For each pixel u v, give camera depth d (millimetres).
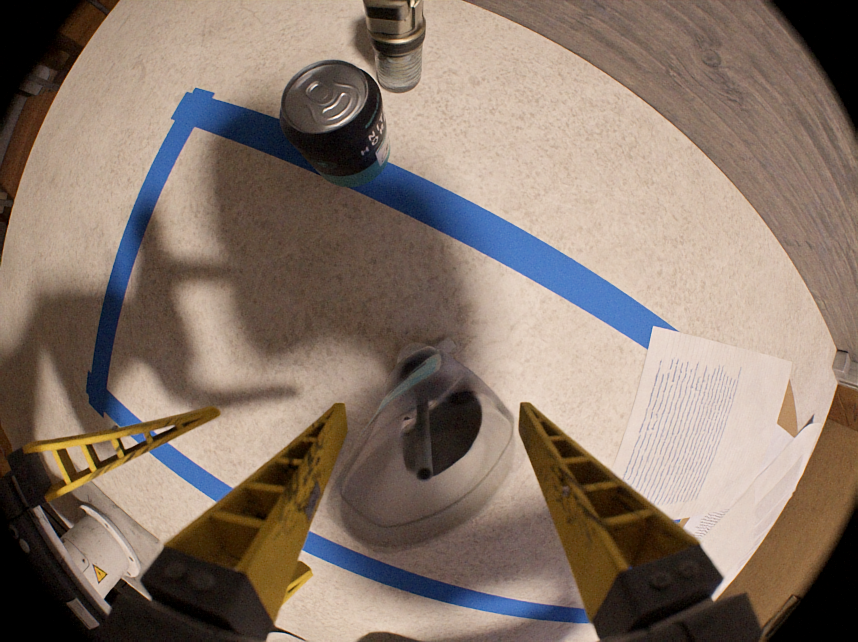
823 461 639
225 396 280
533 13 228
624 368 288
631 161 269
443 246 273
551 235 274
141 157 252
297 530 78
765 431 304
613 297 281
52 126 232
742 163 234
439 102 260
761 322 290
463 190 268
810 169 152
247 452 286
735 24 102
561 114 263
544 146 266
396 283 274
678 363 289
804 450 319
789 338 295
